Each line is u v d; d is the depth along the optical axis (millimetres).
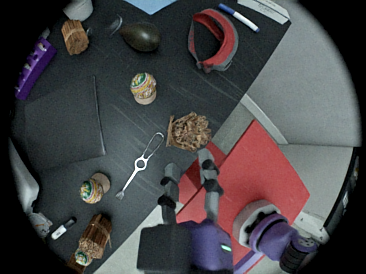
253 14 357
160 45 307
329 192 602
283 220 300
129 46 295
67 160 263
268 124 1286
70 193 271
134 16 294
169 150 312
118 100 293
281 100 926
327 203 569
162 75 309
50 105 252
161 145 309
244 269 298
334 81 457
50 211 255
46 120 251
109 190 289
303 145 1079
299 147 1114
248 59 346
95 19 274
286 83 766
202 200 365
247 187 388
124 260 1135
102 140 283
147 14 300
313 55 464
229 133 1310
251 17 354
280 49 599
